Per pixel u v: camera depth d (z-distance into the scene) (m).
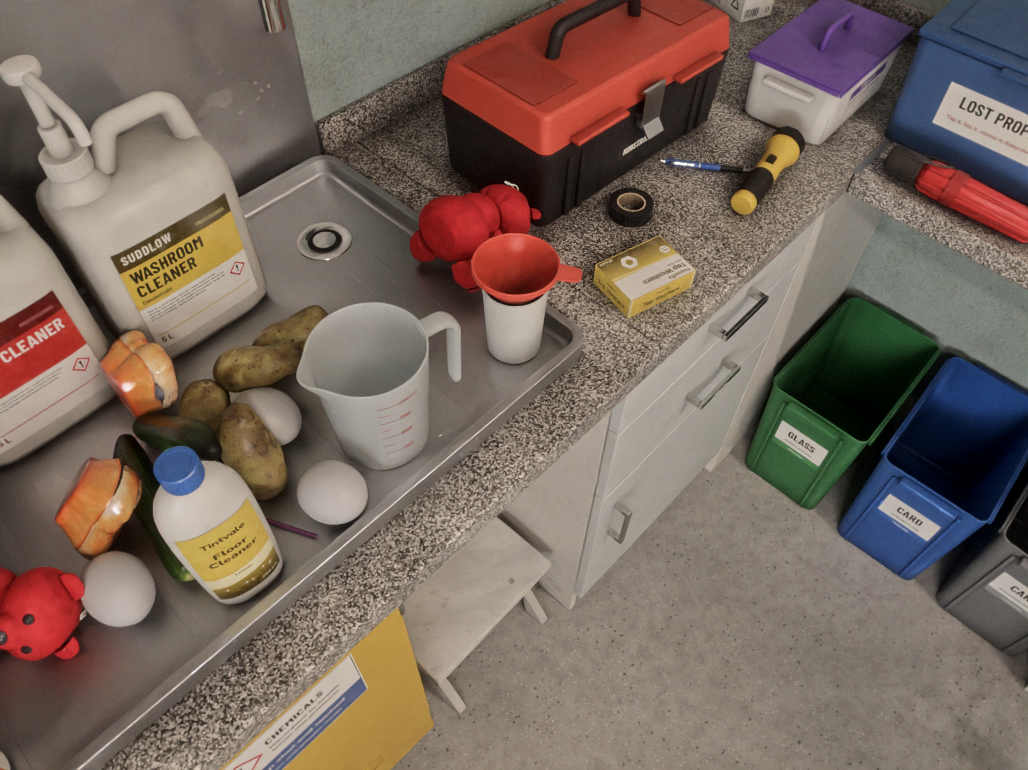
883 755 1.491
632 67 0.995
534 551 1.500
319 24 1.020
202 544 0.627
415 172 1.134
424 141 1.180
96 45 0.819
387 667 1.026
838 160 1.169
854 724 1.527
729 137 1.198
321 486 0.742
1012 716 1.535
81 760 0.624
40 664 0.696
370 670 0.983
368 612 0.738
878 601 1.684
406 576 0.760
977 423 1.740
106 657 0.701
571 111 0.946
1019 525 1.792
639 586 1.701
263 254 1.021
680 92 1.098
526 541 1.514
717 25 1.073
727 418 1.632
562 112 0.937
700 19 1.073
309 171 1.103
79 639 0.710
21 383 0.764
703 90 1.143
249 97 1.002
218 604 0.734
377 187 1.065
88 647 0.706
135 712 0.648
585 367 0.920
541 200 1.021
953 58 1.056
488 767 1.475
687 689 1.568
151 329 0.854
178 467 0.578
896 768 1.477
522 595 1.451
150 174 0.772
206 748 0.661
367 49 1.105
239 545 0.660
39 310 0.734
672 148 1.178
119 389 0.802
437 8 1.157
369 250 1.027
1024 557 1.400
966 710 1.543
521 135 0.965
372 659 0.965
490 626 1.410
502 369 0.910
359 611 0.738
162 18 0.856
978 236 1.072
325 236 1.038
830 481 1.689
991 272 1.550
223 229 0.847
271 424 0.799
